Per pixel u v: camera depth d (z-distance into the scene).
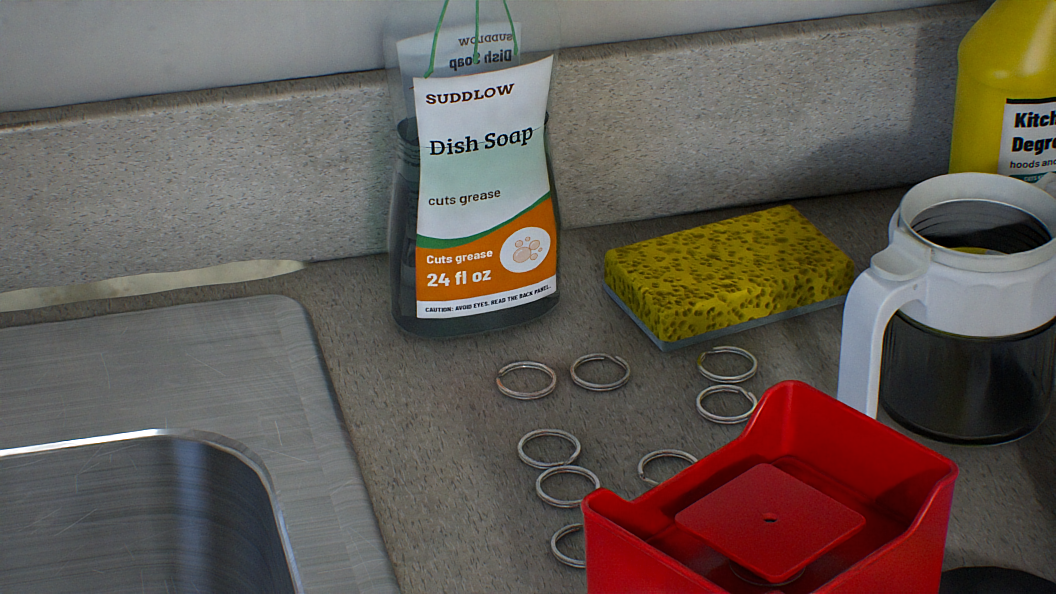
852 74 1.441
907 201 1.274
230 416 1.302
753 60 1.422
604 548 1.029
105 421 1.299
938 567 1.069
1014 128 1.349
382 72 1.387
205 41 1.362
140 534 1.317
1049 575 1.203
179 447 1.293
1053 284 1.248
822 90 1.442
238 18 1.360
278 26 1.367
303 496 1.248
